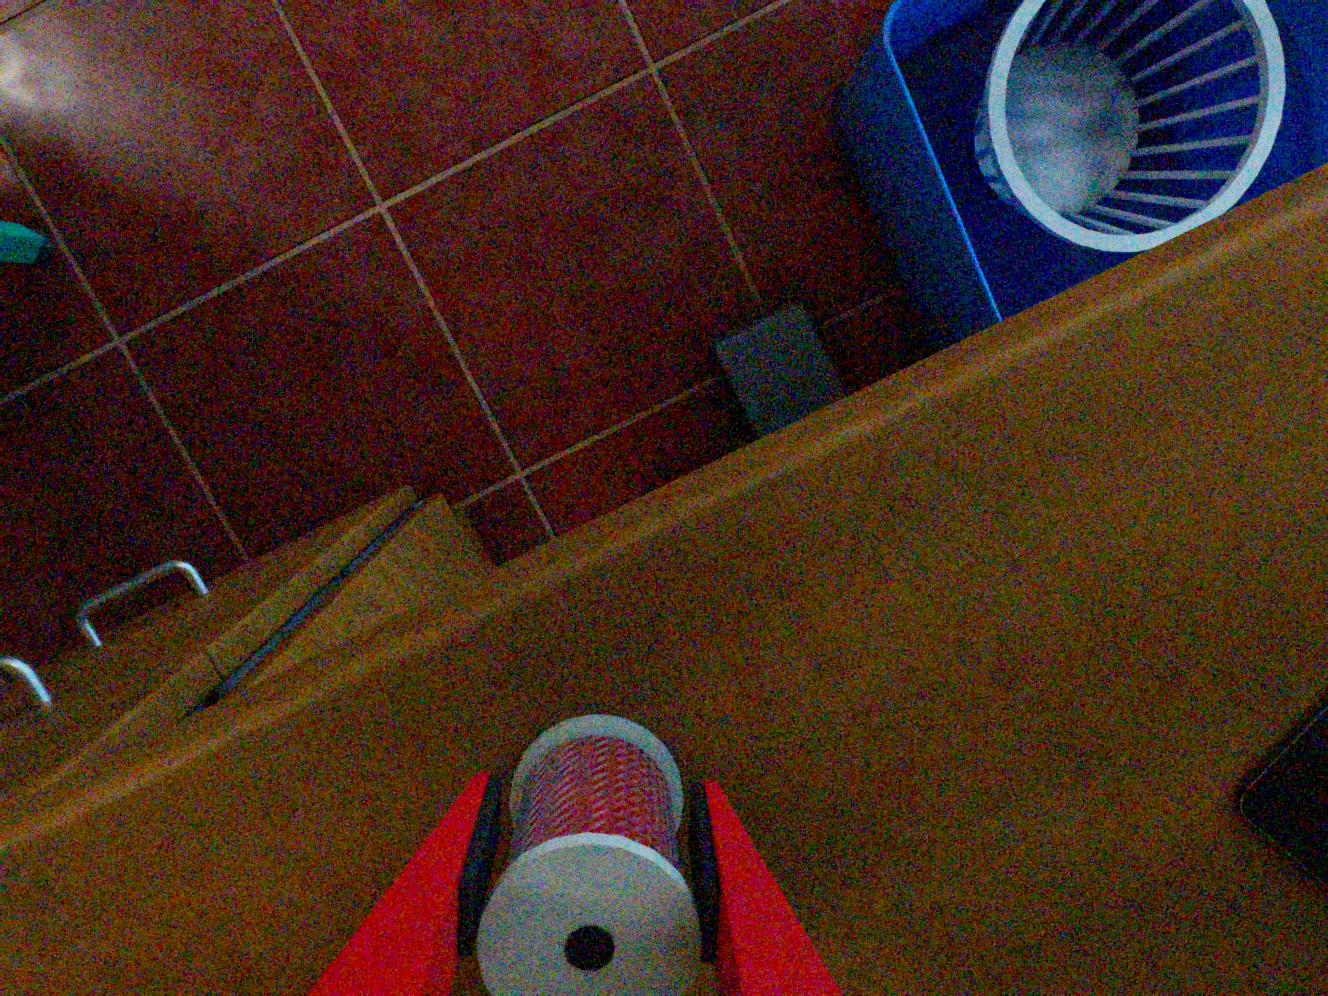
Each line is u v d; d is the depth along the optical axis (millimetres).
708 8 869
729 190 898
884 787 186
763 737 183
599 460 938
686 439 937
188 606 722
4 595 943
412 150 883
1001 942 193
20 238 832
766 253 909
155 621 735
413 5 861
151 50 861
